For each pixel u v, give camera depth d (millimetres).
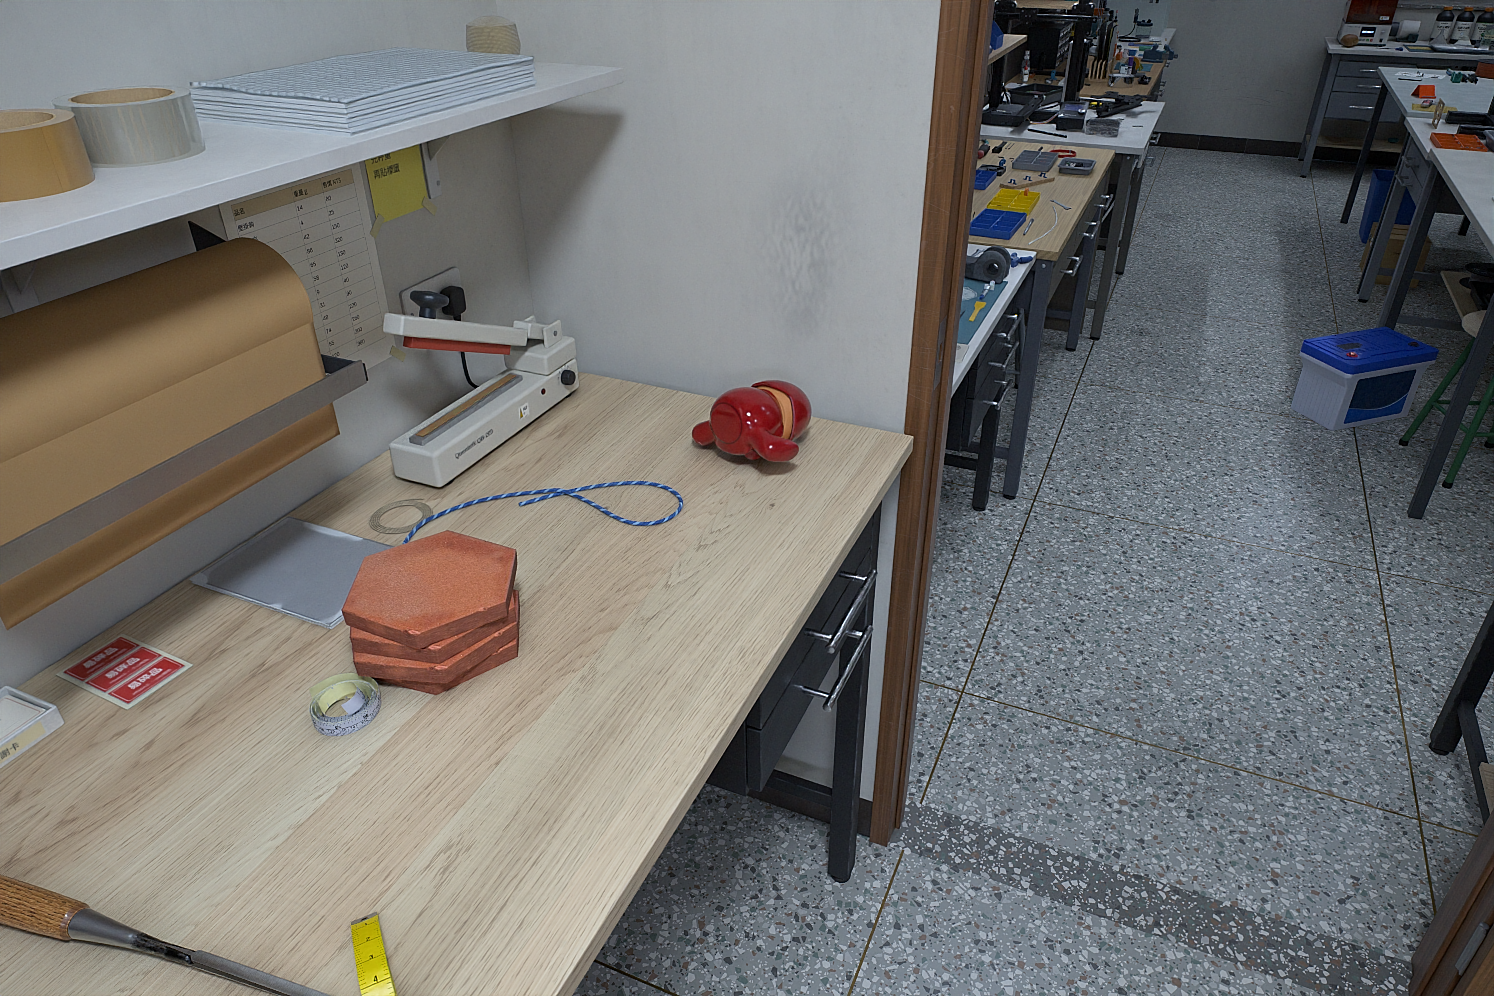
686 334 1530
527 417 1407
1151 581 2609
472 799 839
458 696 946
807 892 1802
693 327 1519
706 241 1440
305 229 1173
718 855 1872
